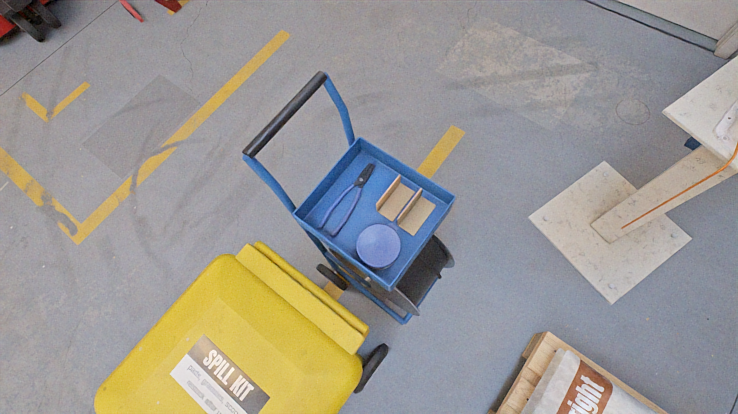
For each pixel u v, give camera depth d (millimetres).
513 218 1649
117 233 1782
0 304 1700
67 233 1803
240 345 805
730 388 1352
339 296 1587
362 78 1998
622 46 1935
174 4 2279
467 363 1452
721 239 1543
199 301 853
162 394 782
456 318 1516
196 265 1690
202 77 2092
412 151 1812
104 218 1817
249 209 1771
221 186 1828
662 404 1351
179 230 1761
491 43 2012
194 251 1716
